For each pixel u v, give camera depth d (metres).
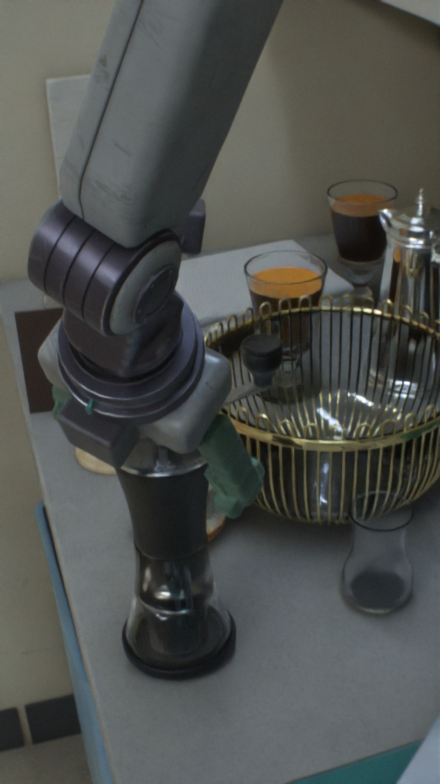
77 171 0.364
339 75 1.407
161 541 0.720
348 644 0.798
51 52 1.281
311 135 1.438
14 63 1.274
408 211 1.055
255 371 0.723
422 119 1.476
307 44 1.372
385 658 0.784
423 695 0.750
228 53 0.346
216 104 0.363
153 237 0.387
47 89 1.284
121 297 0.385
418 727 0.725
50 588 1.693
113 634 0.815
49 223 0.389
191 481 0.691
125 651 0.785
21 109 1.304
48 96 1.289
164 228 0.390
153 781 0.692
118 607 0.842
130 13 0.331
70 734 1.862
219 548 0.903
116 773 0.699
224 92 0.362
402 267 1.056
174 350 0.470
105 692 0.762
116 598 0.851
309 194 1.482
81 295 0.389
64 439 1.060
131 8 0.330
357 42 1.391
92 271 0.384
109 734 0.728
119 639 0.810
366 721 0.731
